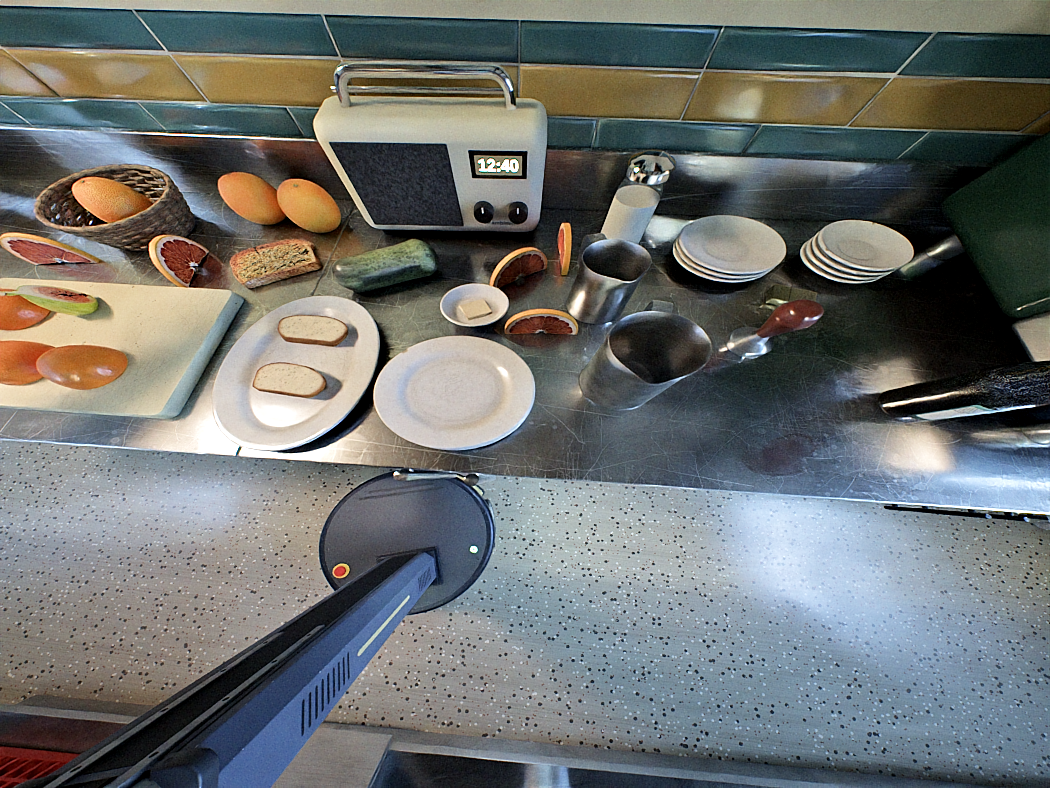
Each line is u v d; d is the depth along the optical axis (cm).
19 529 111.2
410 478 40.7
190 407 34.8
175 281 40.0
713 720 90.7
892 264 37.5
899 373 36.2
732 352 37.4
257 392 34.4
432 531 87.1
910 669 95.2
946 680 94.1
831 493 31.0
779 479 31.6
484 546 85.6
